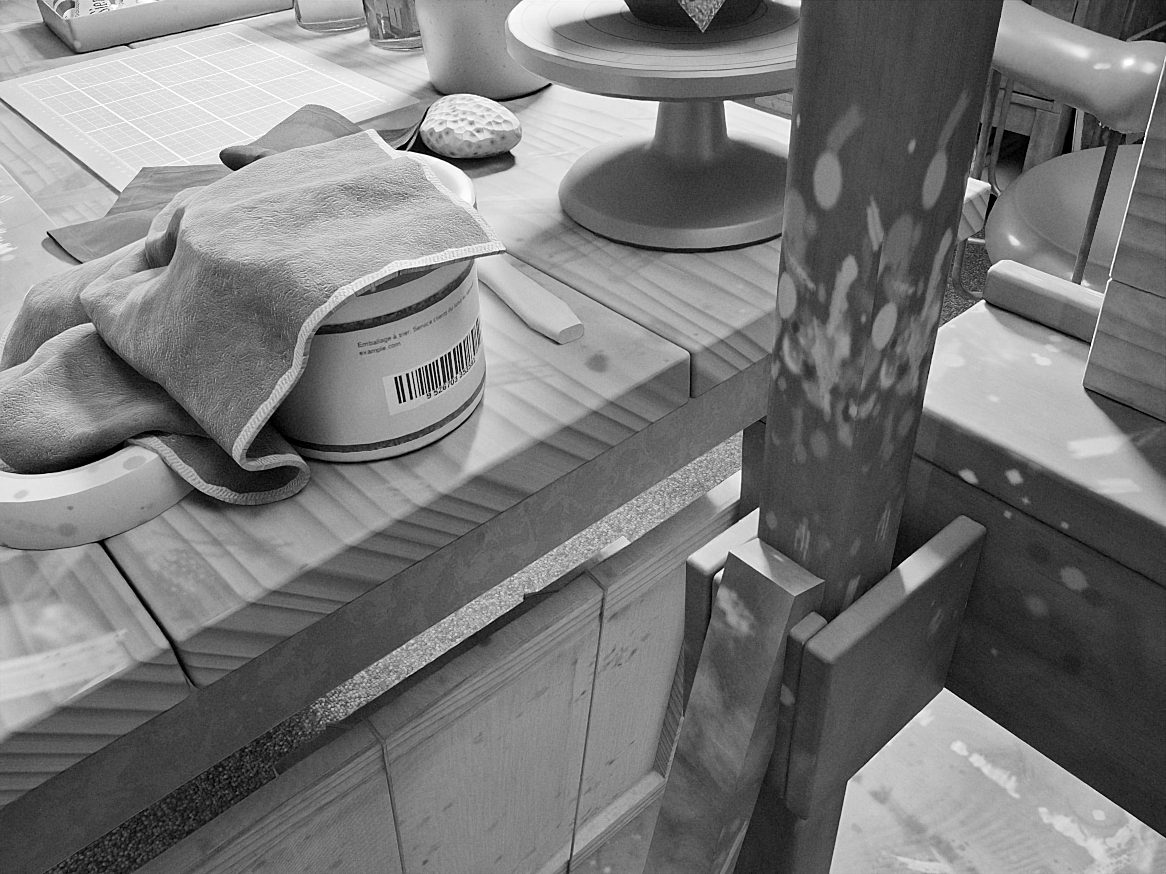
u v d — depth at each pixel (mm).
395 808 665
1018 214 1221
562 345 470
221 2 912
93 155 677
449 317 388
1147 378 289
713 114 550
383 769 627
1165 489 271
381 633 503
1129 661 288
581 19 525
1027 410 301
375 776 626
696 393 478
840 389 242
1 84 807
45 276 529
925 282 233
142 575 363
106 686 328
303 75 789
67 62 854
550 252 543
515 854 956
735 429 639
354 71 799
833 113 208
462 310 395
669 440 595
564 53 482
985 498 303
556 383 445
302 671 477
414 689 631
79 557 372
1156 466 278
